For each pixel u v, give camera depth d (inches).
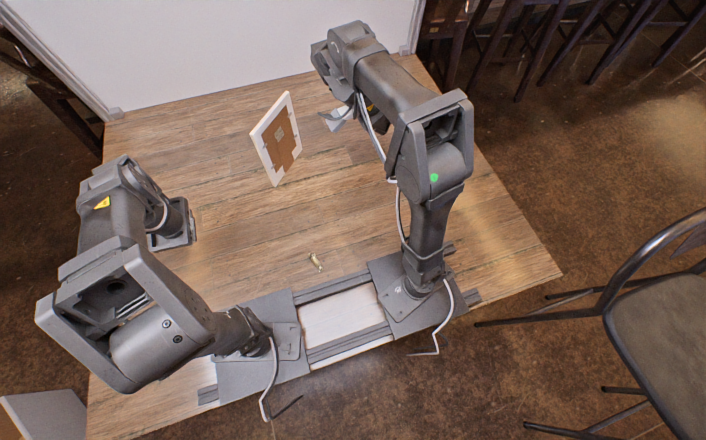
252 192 33.59
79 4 28.45
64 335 9.53
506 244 30.87
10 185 71.89
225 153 36.10
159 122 38.34
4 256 63.68
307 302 27.59
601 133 80.58
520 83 81.47
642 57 95.43
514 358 55.20
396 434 49.83
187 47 34.87
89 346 9.85
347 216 32.26
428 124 13.40
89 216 13.44
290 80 42.12
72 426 46.03
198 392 23.66
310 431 49.95
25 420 41.45
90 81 34.60
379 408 51.50
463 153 15.52
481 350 55.79
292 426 50.25
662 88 88.85
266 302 26.66
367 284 28.88
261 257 30.07
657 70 92.57
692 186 72.90
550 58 94.93
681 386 28.04
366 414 51.09
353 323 27.23
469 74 91.21
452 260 30.04
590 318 58.54
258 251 30.36
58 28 29.48
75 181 72.52
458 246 30.74
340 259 30.02
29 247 64.65
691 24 81.76
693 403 27.41
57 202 69.81
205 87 39.89
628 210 69.72
